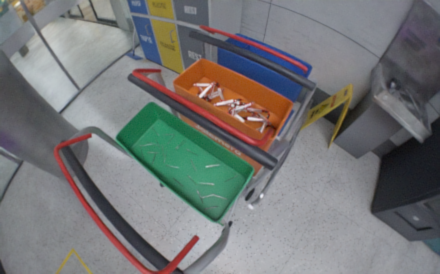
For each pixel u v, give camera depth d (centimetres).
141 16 140.8
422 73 58.6
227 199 54.5
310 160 143.1
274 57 80.6
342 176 134.7
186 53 151.9
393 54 70.0
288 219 120.3
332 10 84.0
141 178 136.3
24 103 69.3
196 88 77.2
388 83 84.0
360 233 108.0
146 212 123.3
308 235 113.0
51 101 184.5
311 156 144.9
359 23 77.2
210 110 61.8
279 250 109.2
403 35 55.4
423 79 60.2
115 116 166.6
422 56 52.0
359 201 122.1
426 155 69.4
